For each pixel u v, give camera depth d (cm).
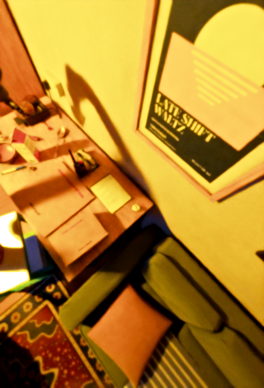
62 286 154.1
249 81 28.6
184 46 32.9
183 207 76.5
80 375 131.4
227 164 42.4
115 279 106.5
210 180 50.6
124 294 110.5
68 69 77.7
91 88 72.6
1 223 104.7
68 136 111.1
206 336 93.0
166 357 104.7
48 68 95.1
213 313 85.3
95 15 46.3
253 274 67.1
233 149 38.6
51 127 113.3
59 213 89.4
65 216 89.0
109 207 92.7
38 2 62.7
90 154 106.6
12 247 99.7
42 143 107.8
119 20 41.6
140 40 40.6
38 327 141.6
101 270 109.8
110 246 151.7
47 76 94.3
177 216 87.5
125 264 110.1
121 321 101.7
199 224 75.1
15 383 127.7
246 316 89.3
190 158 51.2
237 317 88.6
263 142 32.8
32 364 132.4
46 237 85.7
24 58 101.9
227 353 81.2
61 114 118.2
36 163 101.9
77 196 93.7
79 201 92.6
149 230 119.8
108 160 105.6
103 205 94.0
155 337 101.0
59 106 124.4
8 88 107.4
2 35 88.4
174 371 102.5
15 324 141.5
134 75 49.1
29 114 88.1
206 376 102.4
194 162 51.0
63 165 100.9
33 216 88.1
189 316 91.7
